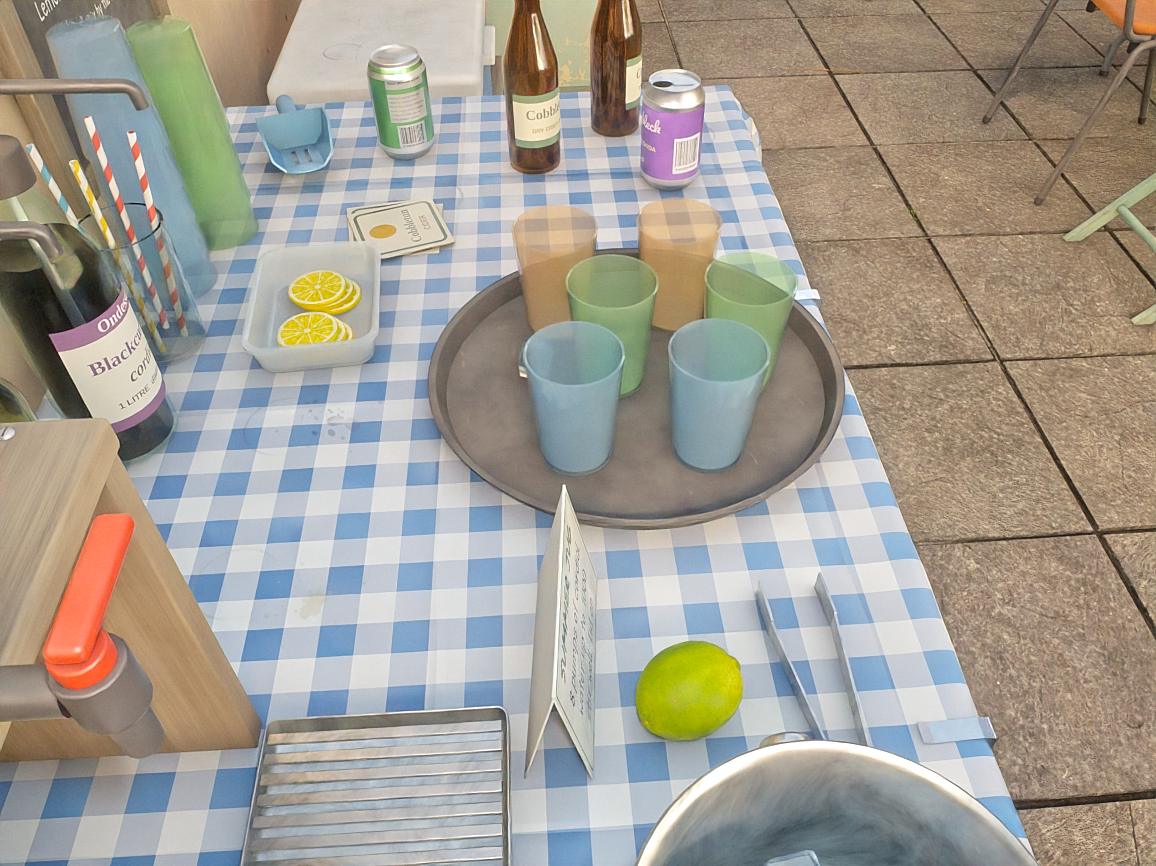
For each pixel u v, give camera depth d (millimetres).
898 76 2934
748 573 659
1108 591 1544
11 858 524
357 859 499
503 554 674
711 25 3237
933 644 614
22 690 257
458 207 1006
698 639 621
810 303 876
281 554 676
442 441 756
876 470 725
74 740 550
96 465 377
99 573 260
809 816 449
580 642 570
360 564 669
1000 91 2632
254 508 708
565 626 535
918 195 2430
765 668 606
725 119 1140
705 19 3275
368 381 809
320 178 1055
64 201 734
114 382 685
